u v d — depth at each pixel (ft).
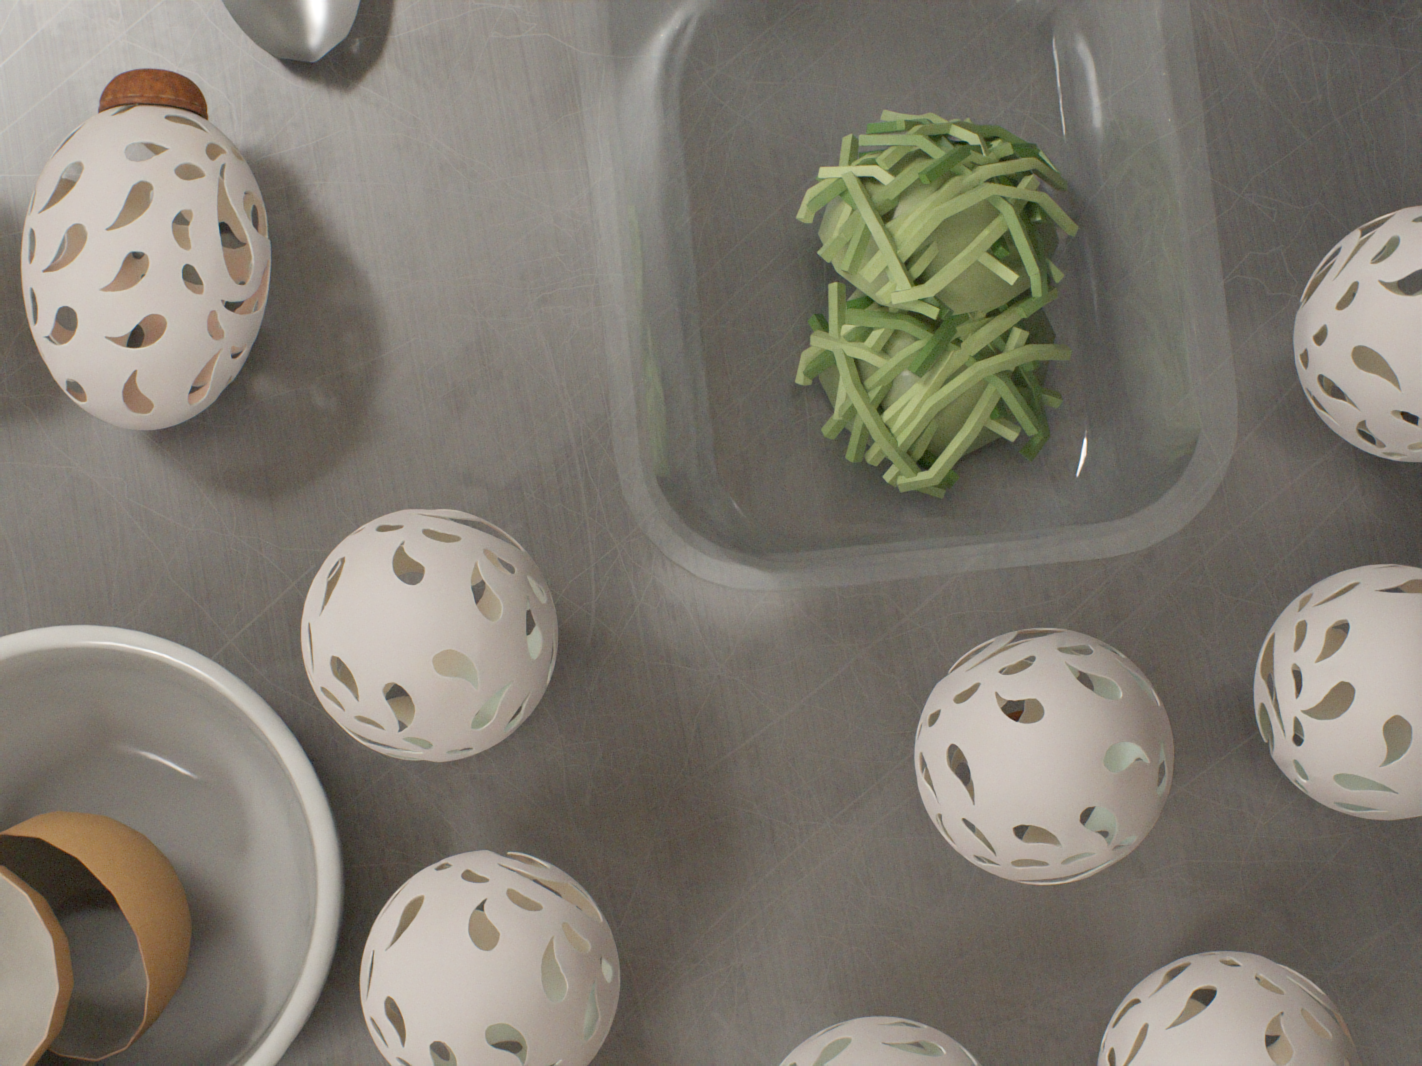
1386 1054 1.745
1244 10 1.826
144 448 1.794
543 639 1.626
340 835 1.764
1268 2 1.826
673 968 1.753
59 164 1.694
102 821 1.673
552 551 1.785
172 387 1.690
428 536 1.719
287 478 1.791
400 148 1.817
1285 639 1.627
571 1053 1.583
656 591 1.781
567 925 1.713
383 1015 1.573
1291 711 1.609
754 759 1.768
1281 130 1.816
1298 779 1.643
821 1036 1.614
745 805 1.765
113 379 1.680
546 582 1.670
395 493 1.790
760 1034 1.748
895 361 1.723
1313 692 1.590
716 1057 1.746
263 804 1.739
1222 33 1.824
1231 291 1.803
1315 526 1.785
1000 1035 1.747
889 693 1.773
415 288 1.806
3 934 1.684
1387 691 1.562
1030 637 1.777
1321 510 1.786
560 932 1.572
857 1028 1.603
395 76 1.822
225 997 1.730
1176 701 1.772
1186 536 1.784
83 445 1.794
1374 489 1.787
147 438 1.794
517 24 1.826
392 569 1.577
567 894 1.694
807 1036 1.748
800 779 1.767
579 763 1.768
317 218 1.811
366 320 1.803
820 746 1.769
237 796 1.745
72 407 1.797
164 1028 1.731
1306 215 1.809
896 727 1.770
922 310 1.683
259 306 1.762
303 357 1.800
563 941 1.570
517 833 1.763
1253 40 1.823
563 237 1.809
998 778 1.567
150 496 1.790
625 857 1.761
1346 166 1.813
